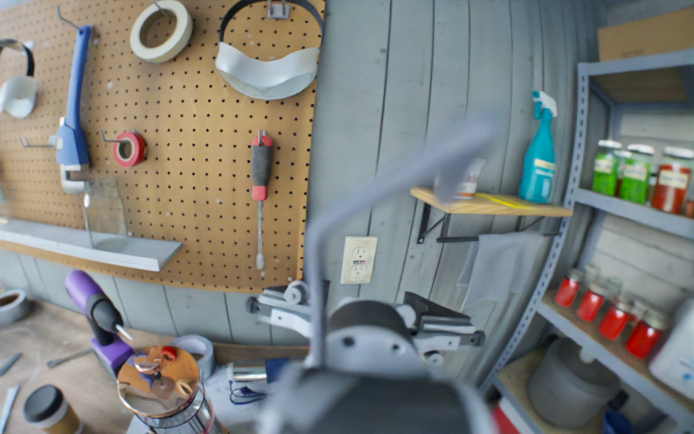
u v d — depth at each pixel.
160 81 0.314
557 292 0.592
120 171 0.336
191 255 0.401
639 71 0.292
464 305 0.416
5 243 0.282
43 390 0.137
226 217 0.396
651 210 0.276
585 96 0.451
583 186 0.605
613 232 0.569
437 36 0.397
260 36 0.329
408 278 0.528
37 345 0.243
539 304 0.612
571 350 0.516
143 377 0.169
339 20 0.362
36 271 0.344
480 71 0.430
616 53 0.334
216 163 0.370
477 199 0.391
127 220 0.360
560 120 0.508
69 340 0.306
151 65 0.302
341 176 0.439
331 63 0.383
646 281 0.396
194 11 0.292
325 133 0.414
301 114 0.376
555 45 0.444
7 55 0.187
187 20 0.269
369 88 0.405
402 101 0.421
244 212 0.400
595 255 0.643
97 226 0.347
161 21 0.283
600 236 0.629
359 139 0.427
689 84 0.194
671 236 0.329
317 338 0.081
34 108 0.246
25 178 0.273
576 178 0.517
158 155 0.346
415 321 0.194
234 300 0.466
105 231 0.354
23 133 0.249
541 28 0.426
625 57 0.311
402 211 0.479
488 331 0.671
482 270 0.400
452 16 0.388
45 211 0.306
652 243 0.393
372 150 0.436
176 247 0.369
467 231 0.526
